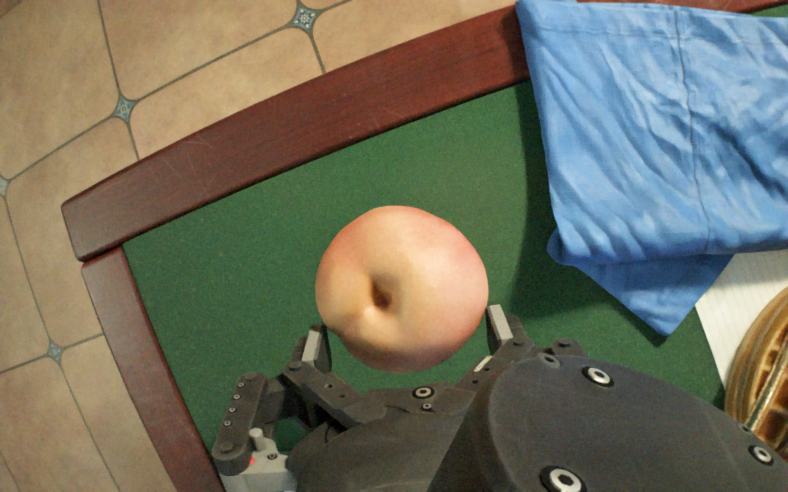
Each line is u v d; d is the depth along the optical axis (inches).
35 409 51.67
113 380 49.66
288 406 9.21
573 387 3.02
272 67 44.43
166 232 16.55
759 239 13.43
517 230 15.39
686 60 14.10
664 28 14.13
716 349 15.05
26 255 49.41
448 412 7.23
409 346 9.81
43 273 49.35
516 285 15.57
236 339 16.68
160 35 45.17
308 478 5.92
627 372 3.47
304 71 44.19
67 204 16.89
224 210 16.25
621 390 3.18
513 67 14.86
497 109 15.07
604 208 14.12
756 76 13.69
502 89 15.14
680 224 13.61
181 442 17.39
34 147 47.94
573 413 2.74
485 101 15.08
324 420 8.63
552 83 14.19
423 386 8.48
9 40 47.11
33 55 46.91
